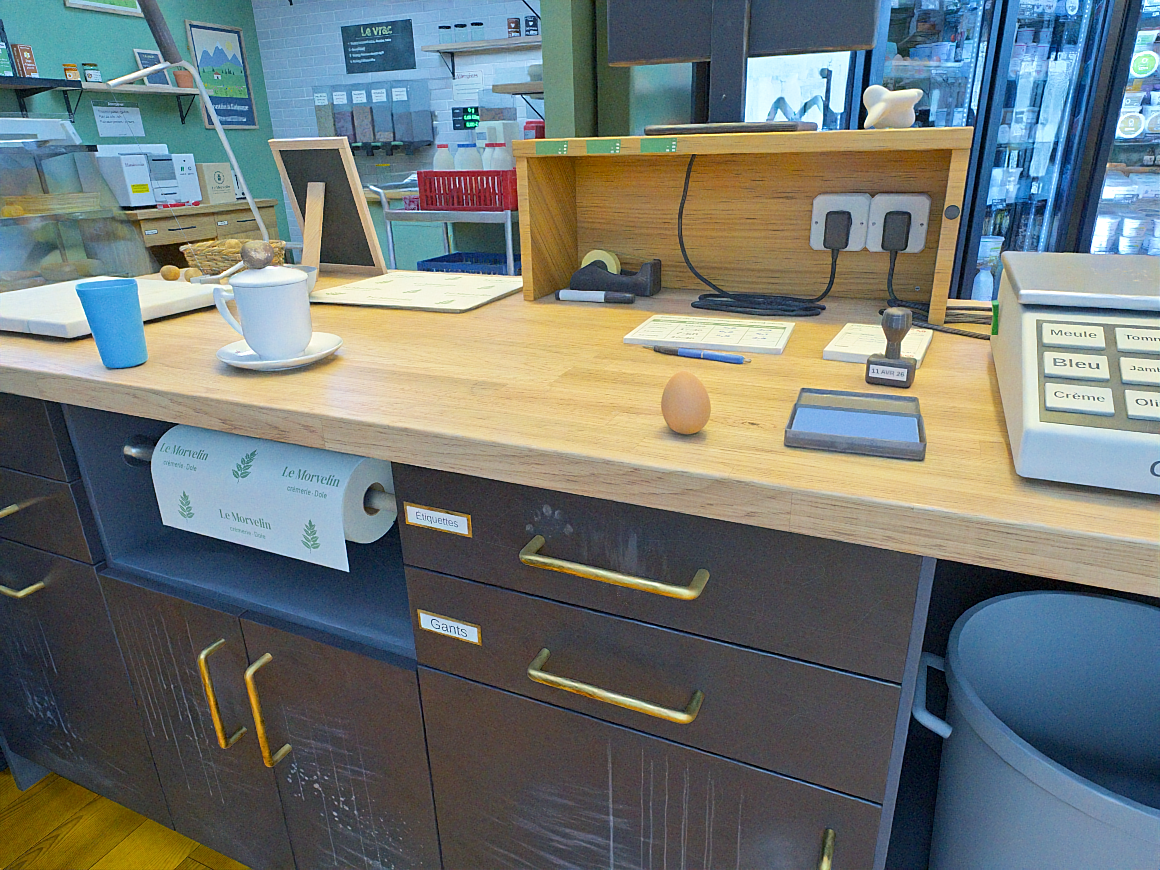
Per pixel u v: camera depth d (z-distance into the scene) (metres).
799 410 0.672
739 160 1.201
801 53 1.023
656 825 0.775
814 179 1.165
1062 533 0.492
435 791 0.913
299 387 0.822
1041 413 0.542
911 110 0.961
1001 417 0.682
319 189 1.452
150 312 1.136
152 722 1.154
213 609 0.978
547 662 0.759
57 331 1.038
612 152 1.089
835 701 0.635
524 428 0.686
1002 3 2.655
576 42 2.638
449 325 1.088
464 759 0.869
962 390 0.757
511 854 0.894
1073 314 0.622
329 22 5.160
